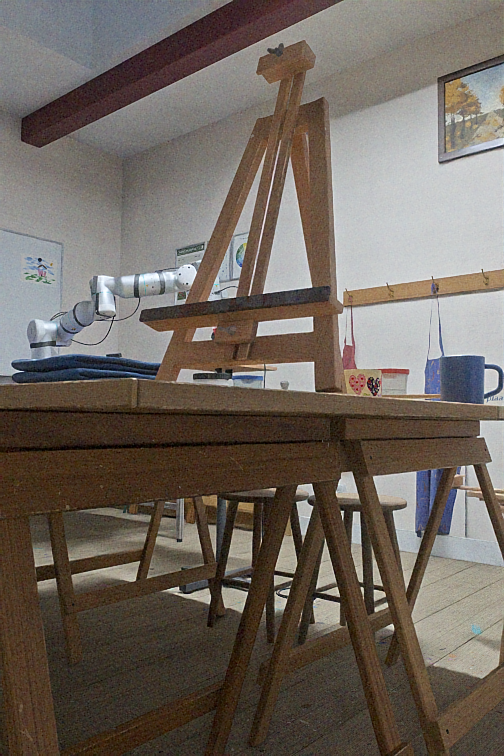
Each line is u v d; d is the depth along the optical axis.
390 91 3.763
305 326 4.064
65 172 4.969
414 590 1.815
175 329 0.895
